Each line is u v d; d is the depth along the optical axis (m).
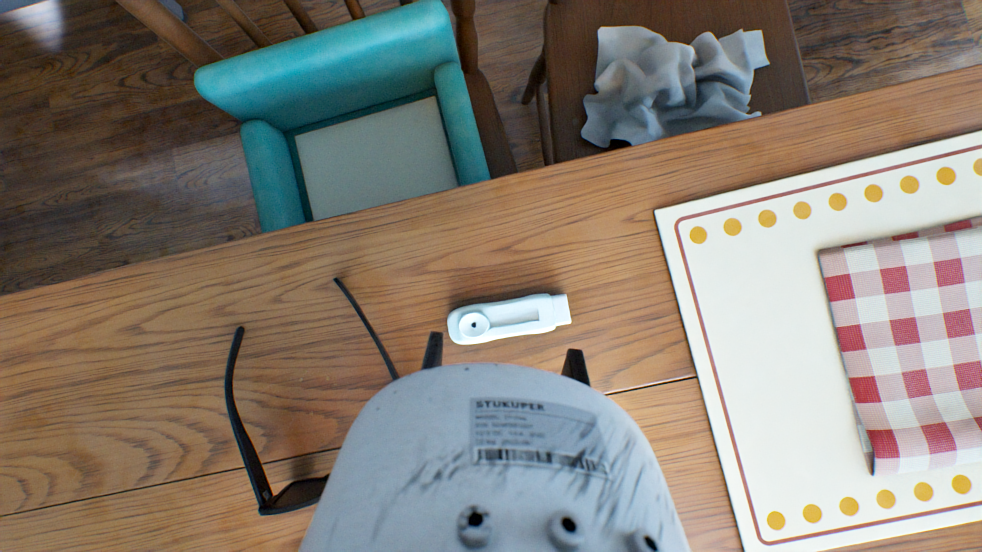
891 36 1.071
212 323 0.372
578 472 0.072
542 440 0.076
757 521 0.326
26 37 1.252
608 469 0.075
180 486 0.367
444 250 0.359
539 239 0.354
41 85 1.241
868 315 0.323
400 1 0.543
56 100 1.235
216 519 0.363
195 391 0.370
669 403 0.340
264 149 0.527
